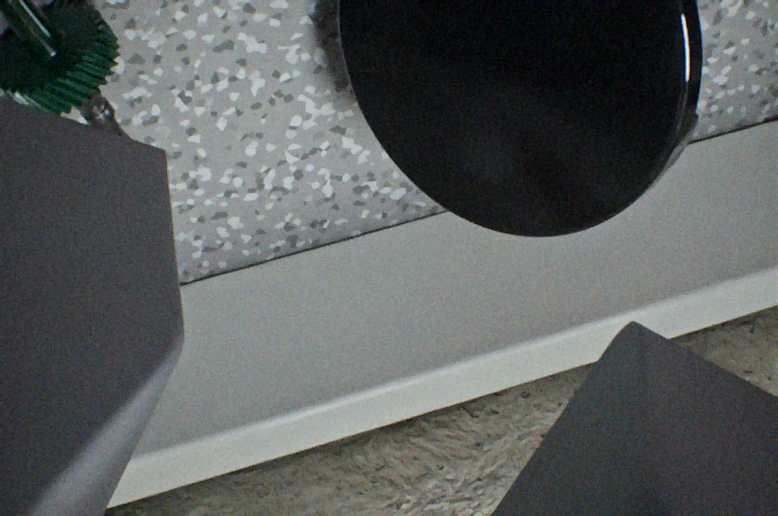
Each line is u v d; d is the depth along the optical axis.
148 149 0.092
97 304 0.072
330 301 0.378
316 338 0.370
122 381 0.067
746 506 0.083
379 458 0.364
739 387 0.100
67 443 0.061
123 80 0.340
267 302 0.379
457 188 0.324
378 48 0.324
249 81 0.351
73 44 0.309
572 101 0.301
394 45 0.321
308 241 0.390
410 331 0.370
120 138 0.092
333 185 0.380
